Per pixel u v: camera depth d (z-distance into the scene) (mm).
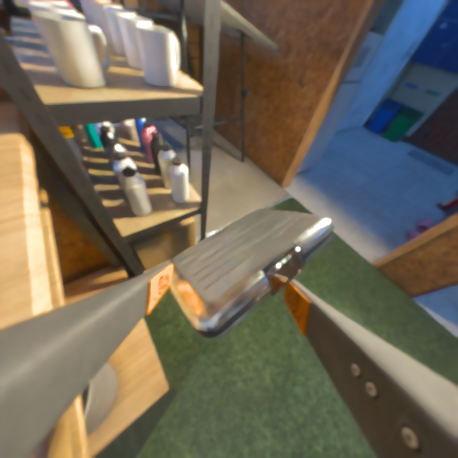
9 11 684
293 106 1420
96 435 584
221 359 881
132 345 742
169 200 786
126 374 685
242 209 1556
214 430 730
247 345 936
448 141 2879
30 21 676
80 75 355
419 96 2870
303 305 79
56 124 339
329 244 1448
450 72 2387
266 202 1660
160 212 737
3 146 298
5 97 385
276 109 1553
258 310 1053
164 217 724
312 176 2055
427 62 2497
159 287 85
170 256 1045
